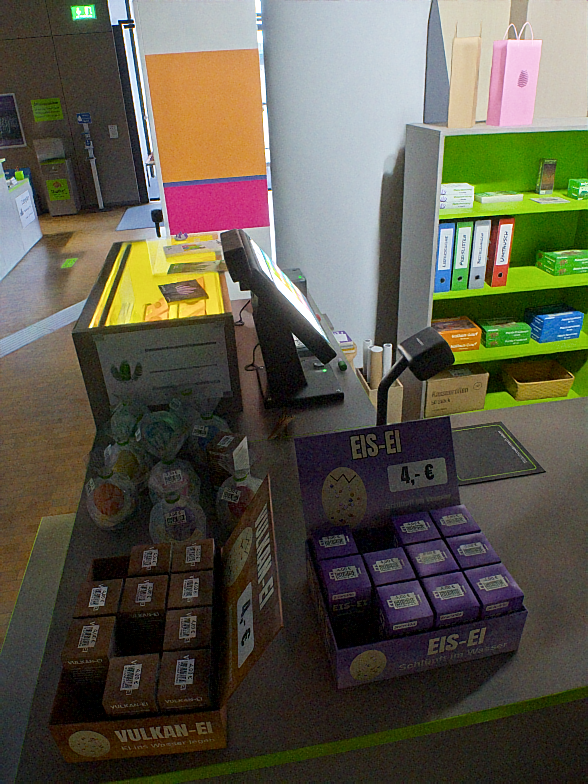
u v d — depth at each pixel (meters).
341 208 2.937
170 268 1.622
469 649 0.782
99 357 1.294
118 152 8.513
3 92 7.845
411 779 0.797
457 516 0.897
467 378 2.857
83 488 1.186
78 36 7.673
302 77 2.688
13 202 6.320
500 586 0.771
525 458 1.201
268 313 1.366
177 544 0.872
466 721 0.738
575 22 2.603
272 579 0.669
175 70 2.299
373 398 2.752
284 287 1.325
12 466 2.886
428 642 0.755
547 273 2.740
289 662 0.812
